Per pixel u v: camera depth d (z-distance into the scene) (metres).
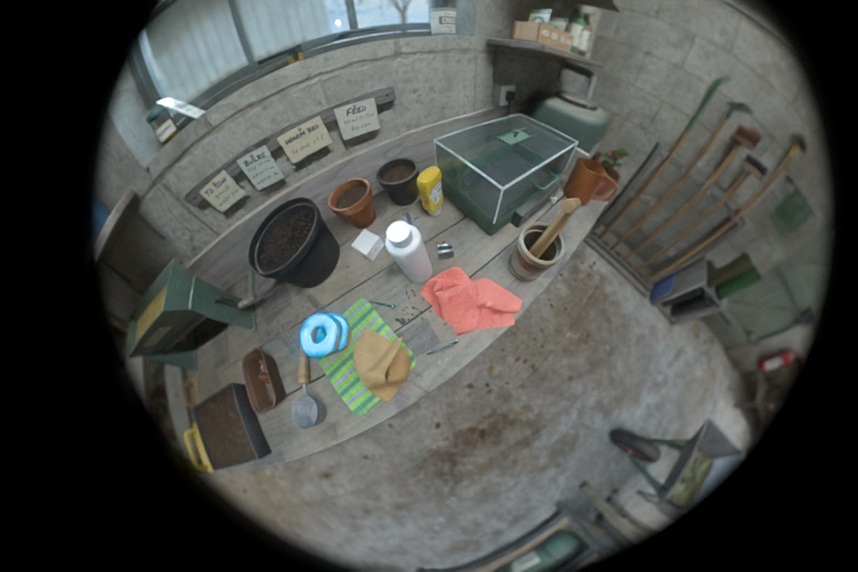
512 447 0.554
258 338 0.258
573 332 0.987
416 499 0.306
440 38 0.385
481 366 0.888
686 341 0.742
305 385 0.206
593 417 0.601
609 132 1.105
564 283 1.218
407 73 0.411
